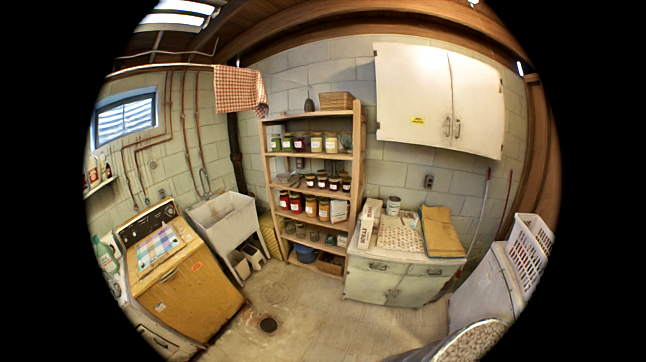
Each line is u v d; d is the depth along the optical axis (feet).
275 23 2.189
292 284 4.185
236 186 5.610
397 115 2.249
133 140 1.491
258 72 1.819
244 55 4.065
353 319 2.899
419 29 1.906
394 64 1.905
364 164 3.587
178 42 1.453
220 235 3.110
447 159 2.786
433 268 1.999
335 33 2.830
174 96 2.444
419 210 3.429
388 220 3.309
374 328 2.499
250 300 3.351
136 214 1.538
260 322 2.669
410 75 1.873
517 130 1.318
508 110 1.355
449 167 2.817
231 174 5.300
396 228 2.963
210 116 3.955
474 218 2.761
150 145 2.051
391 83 2.074
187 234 2.200
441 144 2.069
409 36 2.024
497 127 1.330
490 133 1.470
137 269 0.749
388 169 3.518
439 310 2.328
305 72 3.409
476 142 1.701
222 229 3.175
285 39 3.350
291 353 1.851
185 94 2.790
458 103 1.653
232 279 3.998
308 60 3.240
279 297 3.644
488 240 2.579
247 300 3.325
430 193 3.234
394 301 2.721
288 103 3.945
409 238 2.601
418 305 2.486
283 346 2.036
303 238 4.301
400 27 2.109
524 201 1.380
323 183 3.340
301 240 4.216
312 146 3.124
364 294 2.989
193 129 3.451
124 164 1.287
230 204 4.890
